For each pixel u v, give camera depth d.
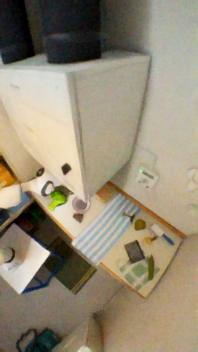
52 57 0.274
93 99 0.324
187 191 0.664
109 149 0.547
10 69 0.348
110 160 0.615
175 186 0.709
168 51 0.335
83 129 0.363
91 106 0.334
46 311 1.255
